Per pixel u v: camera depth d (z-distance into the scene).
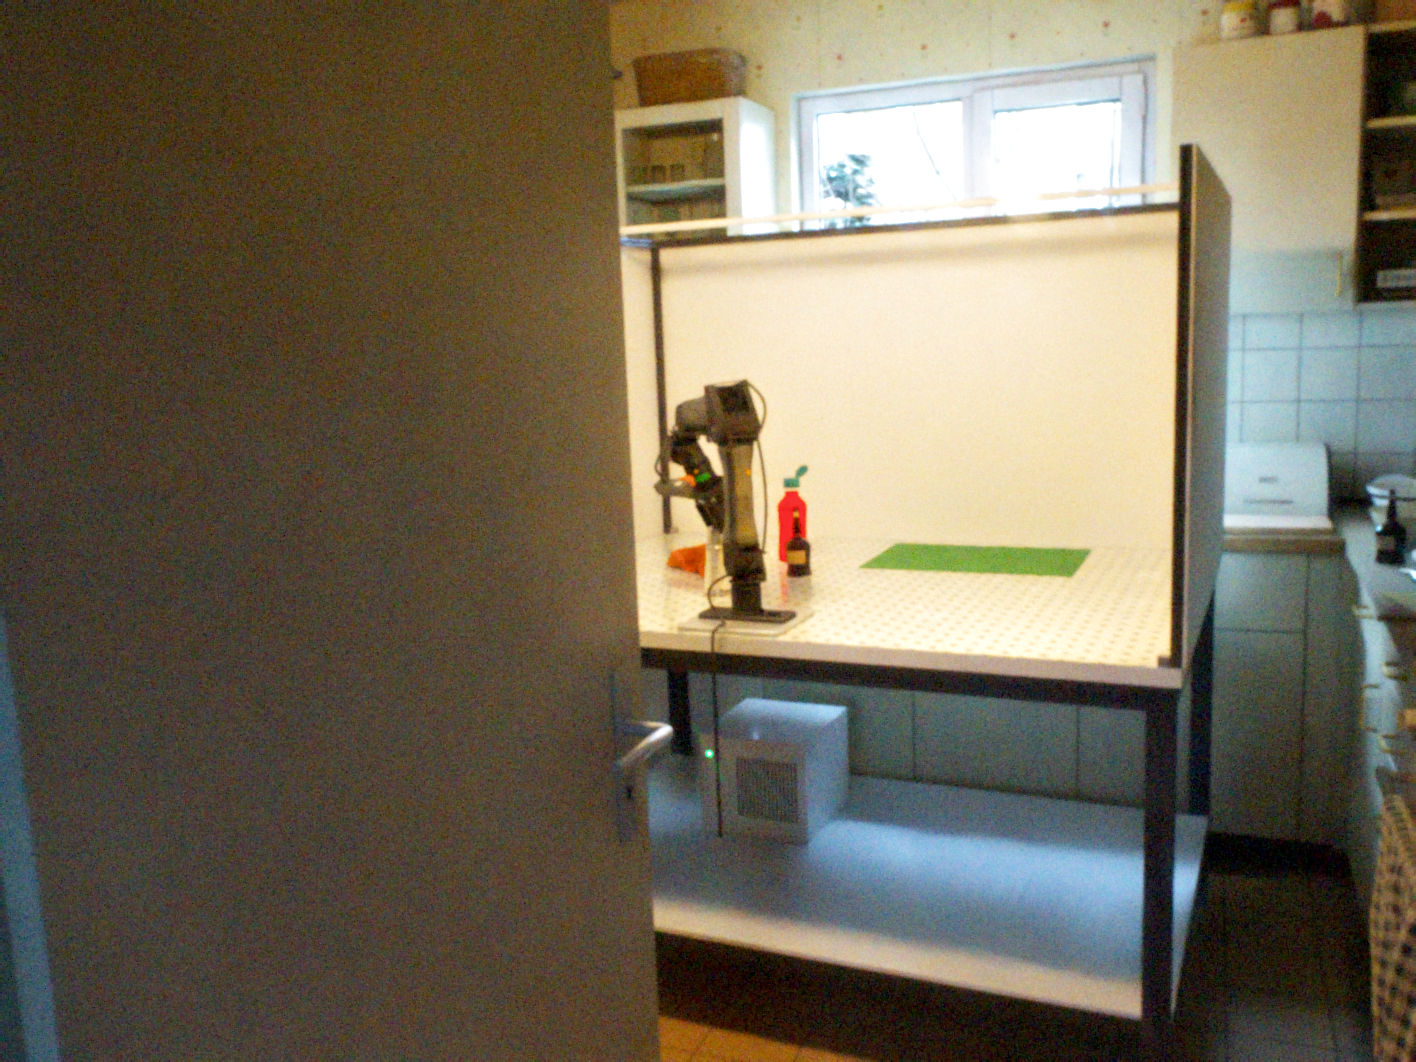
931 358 3.280
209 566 0.809
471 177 1.084
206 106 0.798
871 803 3.289
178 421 0.782
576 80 1.257
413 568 1.017
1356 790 3.015
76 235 0.709
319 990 0.920
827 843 3.046
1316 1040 2.557
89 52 0.714
